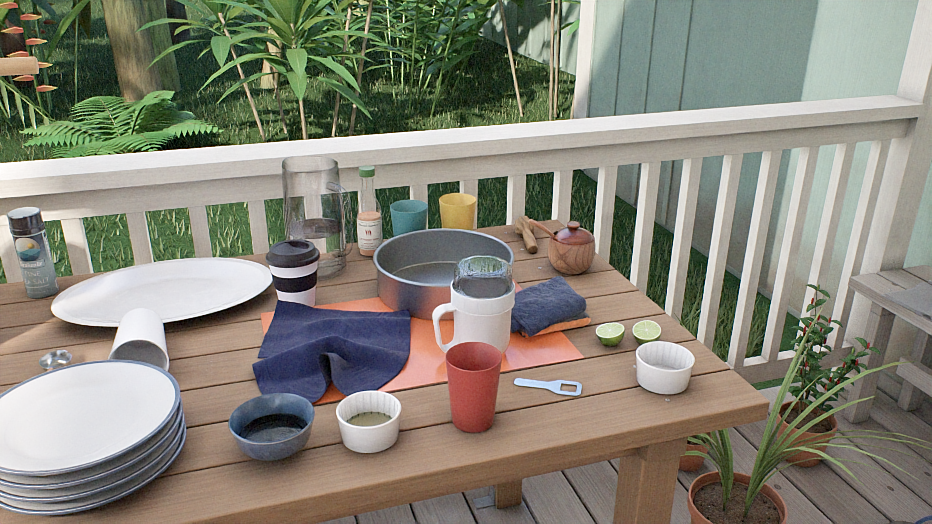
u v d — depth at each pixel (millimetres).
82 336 1351
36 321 1398
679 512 2034
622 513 1320
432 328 1385
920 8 2119
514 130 1852
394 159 1722
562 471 2190
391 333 1357
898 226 2314
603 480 2146
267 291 1514
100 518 952
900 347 2582
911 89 2178
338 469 1038
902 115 2128
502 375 1249
